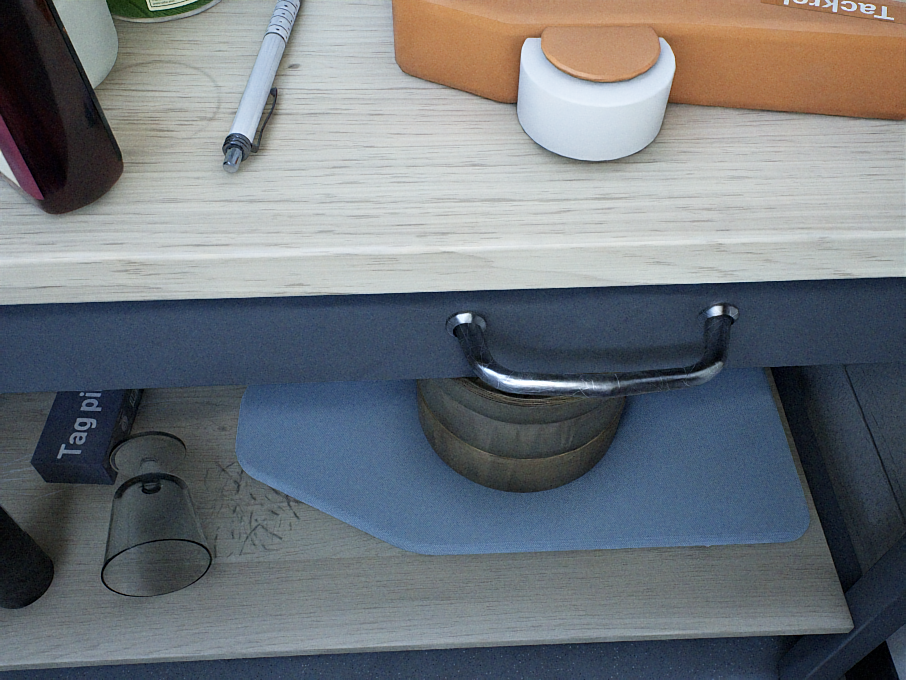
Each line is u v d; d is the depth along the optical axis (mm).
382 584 886
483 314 433
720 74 369
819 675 976
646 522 826
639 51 345
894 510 974
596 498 840
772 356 474
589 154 351
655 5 359
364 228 341
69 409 957
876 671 1022
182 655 844
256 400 905
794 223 343
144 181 356
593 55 343
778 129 377
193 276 341
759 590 885
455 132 375
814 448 1005
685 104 387
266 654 852
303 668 1078
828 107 376
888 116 377
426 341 449
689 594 882
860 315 448
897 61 355
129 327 429
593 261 345
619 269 349
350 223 342
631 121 341
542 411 727
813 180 358
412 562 900
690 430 886
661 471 858
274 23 403
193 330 433
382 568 896
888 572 797
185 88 392
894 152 368
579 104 333
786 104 377
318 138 372
